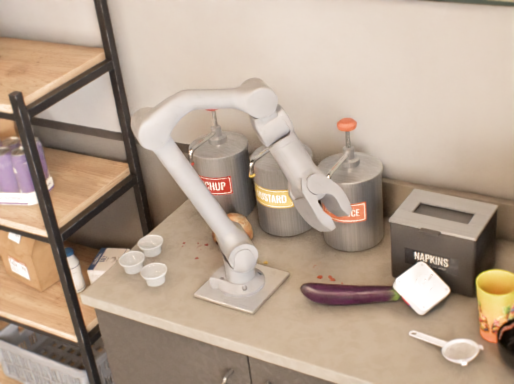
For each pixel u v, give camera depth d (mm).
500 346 1532
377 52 1876
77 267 2500
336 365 1624
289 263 1937
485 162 1871
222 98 1636
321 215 1696
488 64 1754
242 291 1830
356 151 2039
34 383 2704
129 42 2247
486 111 1809
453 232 1698
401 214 1778
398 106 1916
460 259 1714
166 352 1898
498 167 1861
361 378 1585
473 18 1721
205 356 1830
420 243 1751
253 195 2153
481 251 1722
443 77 1822
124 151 2470
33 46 2359
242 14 2014
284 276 1881
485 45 1737
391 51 1856
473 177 1906
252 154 2017
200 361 1848
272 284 1860
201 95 1623
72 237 2814
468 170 1904
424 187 1971
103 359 2576
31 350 2859
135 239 2646
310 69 1991
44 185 2107
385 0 1803
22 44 2386
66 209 2262
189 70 2187
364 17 1850
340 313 1760
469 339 1644
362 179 1854
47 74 2152
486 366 1574
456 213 1777
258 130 1688
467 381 1546
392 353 1635
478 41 1740
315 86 2007
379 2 1813
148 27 2186
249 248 1777
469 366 1579
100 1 2170
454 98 1833
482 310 1602
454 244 1704
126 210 2599
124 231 2655
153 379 1979
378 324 1715
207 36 2101
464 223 1741
